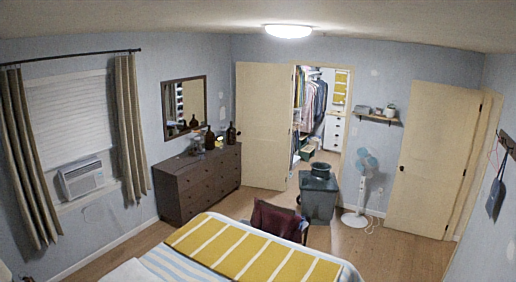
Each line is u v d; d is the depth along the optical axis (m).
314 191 3.551
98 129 2.744
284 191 4.637
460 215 3.197
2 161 1.878
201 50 3.855
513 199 1.442
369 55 3.410
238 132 4.427
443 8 0.678
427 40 2.163
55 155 2.359
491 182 1.945
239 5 1.035
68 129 2.439
